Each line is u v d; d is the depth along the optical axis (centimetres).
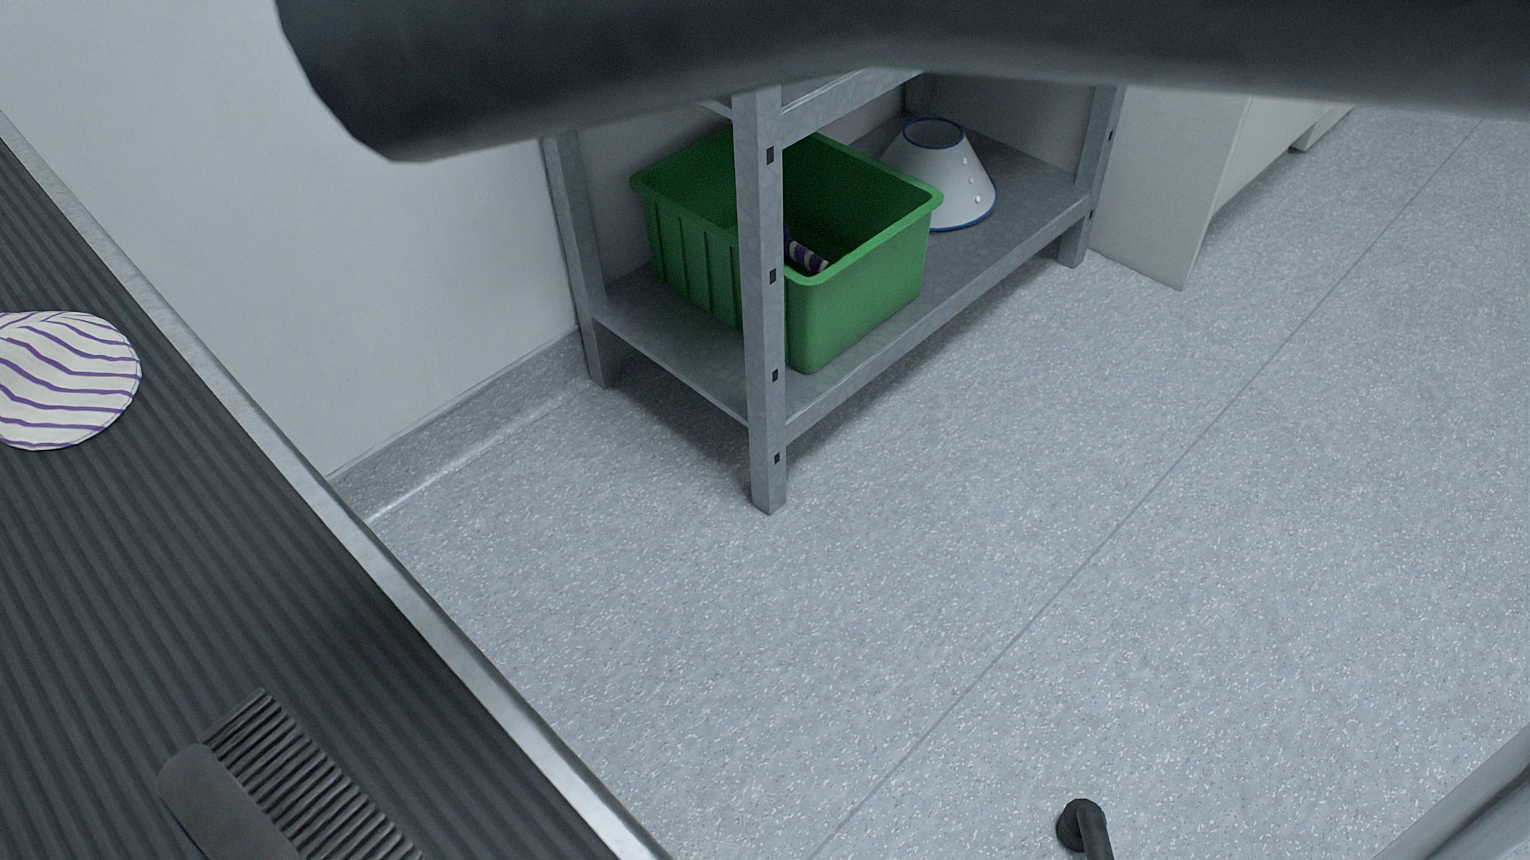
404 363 129.4
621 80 17.6
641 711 116.6
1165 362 155.9
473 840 27.3
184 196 98.0
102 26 85.2
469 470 143.9
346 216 112.5
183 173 96.8
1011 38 16.2
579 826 27.5
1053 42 16.2
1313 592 125.3
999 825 106.0
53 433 38.5
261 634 32.1
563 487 141.2
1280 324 161.6
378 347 125.1
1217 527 133.0
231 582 33.6
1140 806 106.9
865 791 109.1
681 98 18.5
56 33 82.9
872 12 15.9
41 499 36.4
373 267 118.6
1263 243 177.1
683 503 138.6
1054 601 125.7
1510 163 194.4
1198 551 130.4
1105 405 149.7
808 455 144.2
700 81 17.8
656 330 140.0
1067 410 149.1
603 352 149.9
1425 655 118.4
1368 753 110.1
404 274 122.3
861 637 122.9
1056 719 114.4
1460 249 174.8
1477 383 150.9
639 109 18.9
